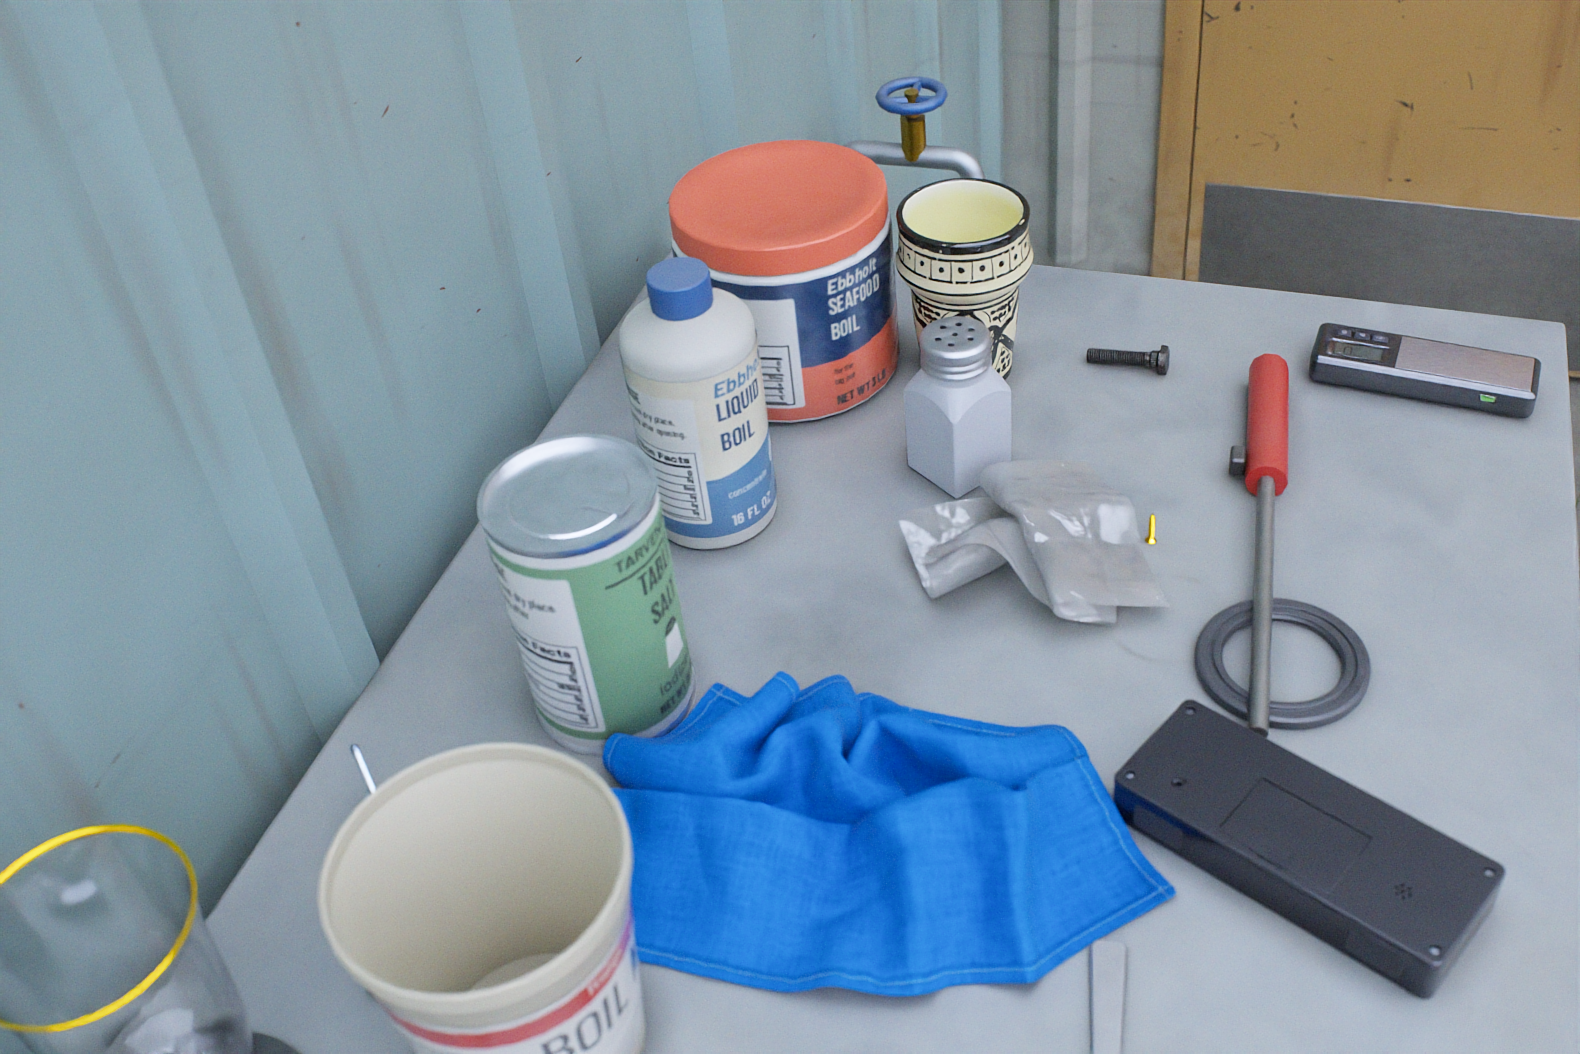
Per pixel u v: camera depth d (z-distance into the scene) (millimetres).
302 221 774
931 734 727
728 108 1240
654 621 761
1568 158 2043
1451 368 934
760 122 1361
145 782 723
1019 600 854
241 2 704
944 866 689
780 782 753
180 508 720
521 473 759
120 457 676
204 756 763
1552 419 922
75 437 648
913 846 687
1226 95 2152
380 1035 689
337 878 605
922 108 1412
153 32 654
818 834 727
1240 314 1032
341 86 787
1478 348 946
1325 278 2284
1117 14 2140
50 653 652
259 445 734
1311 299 1037
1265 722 753
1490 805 721
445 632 880
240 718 787
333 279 807
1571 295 2168
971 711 798
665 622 770
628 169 1124
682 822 734
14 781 642
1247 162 2207
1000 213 969
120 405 672
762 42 1337
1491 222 2139
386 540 894
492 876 676
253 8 712
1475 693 772
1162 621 831
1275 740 764
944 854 690
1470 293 2220
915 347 1039
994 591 861
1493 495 878
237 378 711
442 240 902
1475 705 766
